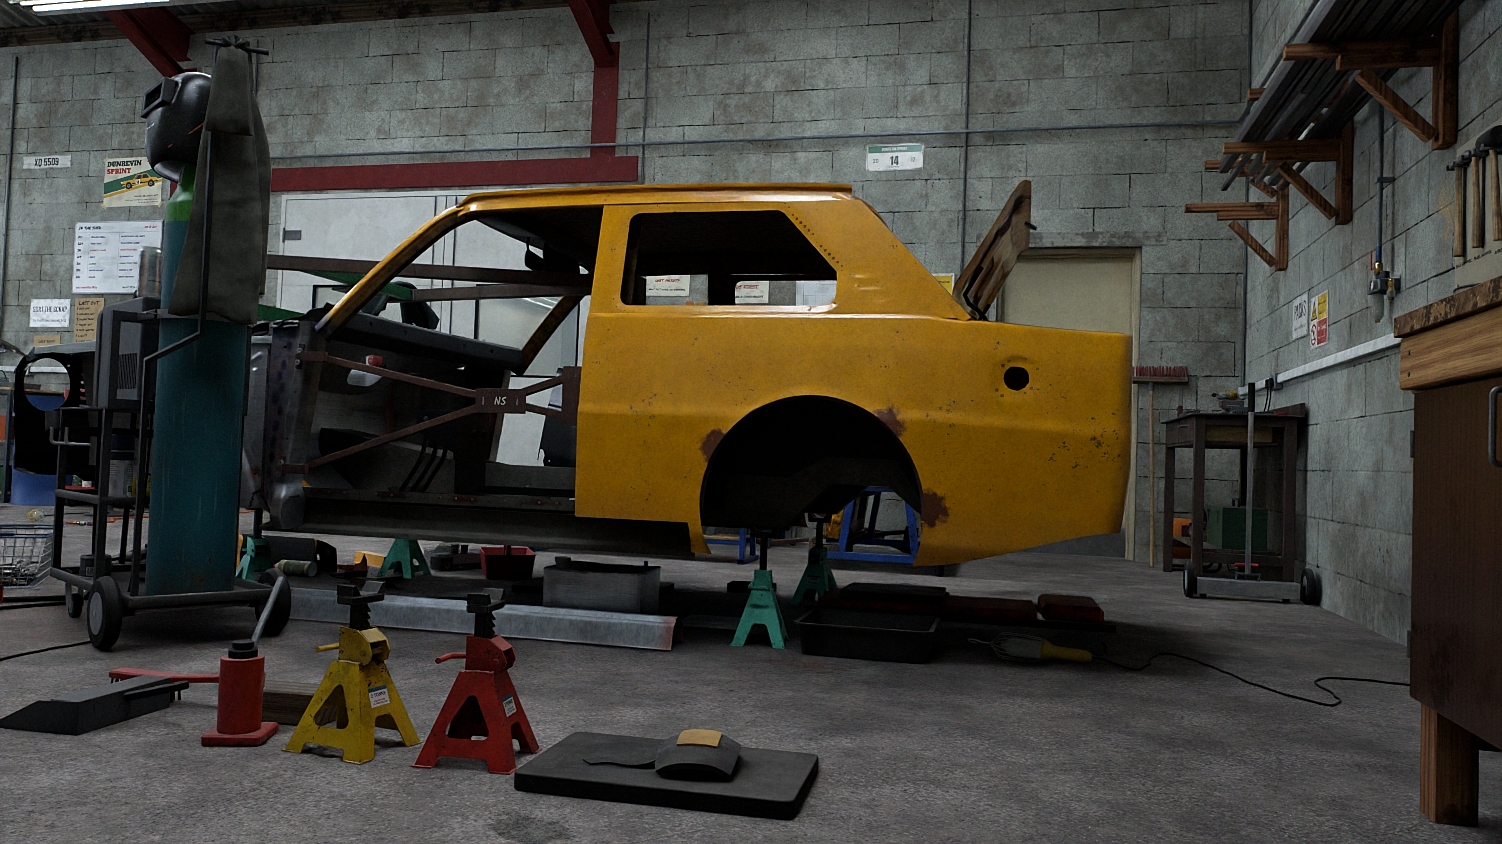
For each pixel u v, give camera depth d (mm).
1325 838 1766
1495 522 1608
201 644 3062
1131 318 7239
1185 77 7082
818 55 7695
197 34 9012
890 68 7564
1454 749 1861
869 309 3158
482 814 1732
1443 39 3542
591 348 3330
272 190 8745
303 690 2246
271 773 1904
